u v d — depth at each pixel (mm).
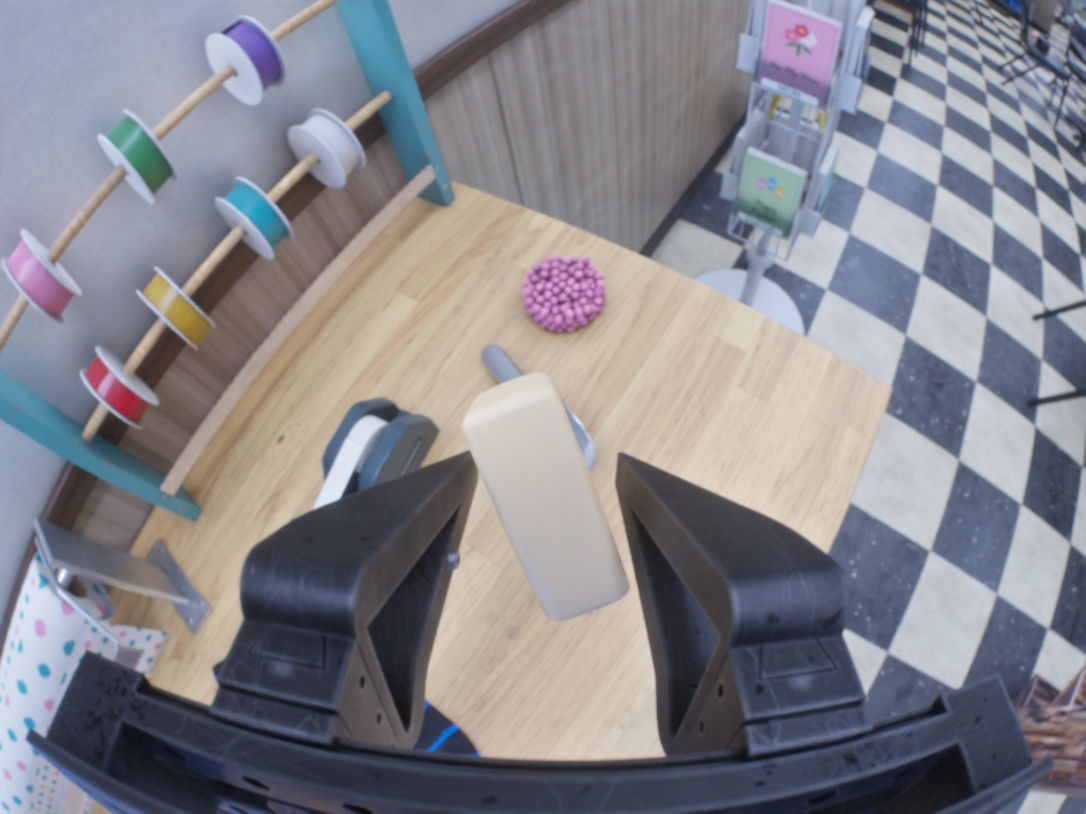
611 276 560
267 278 545
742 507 99
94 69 238
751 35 710
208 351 517
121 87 274
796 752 56
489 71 656
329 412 535
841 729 56
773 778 52
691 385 500
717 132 1640
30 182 240
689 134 1428
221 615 458
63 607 298
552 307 529
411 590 111
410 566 93
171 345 455
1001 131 1873
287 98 438
